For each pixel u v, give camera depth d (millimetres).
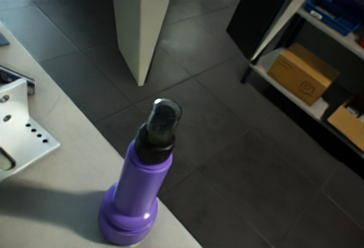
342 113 1646
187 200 1352
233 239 1297
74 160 303
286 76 1786
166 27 2156
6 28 392
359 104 1780
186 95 1775
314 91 1719
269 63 1946
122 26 109
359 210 1591
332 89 1959
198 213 1328
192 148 1543
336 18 1633
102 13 2050
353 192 1659
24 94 292
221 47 2190
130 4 92
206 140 1602
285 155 1692
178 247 277
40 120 321
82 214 272
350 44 1487
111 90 1637
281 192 1524
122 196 229
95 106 1539
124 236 249
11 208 259
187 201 1349
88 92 1584
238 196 1439
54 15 1898
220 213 1357
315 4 1674
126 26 104
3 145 286
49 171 289
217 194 1414
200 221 1307
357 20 1598
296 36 2109
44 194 274
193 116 1684
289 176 1604
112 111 1549
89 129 330
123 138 1465
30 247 245
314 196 1566
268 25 126
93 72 1684
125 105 1598
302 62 1760
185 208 1325
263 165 1602
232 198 1423
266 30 129
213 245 1256
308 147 1785
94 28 1926
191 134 1599
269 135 1757
